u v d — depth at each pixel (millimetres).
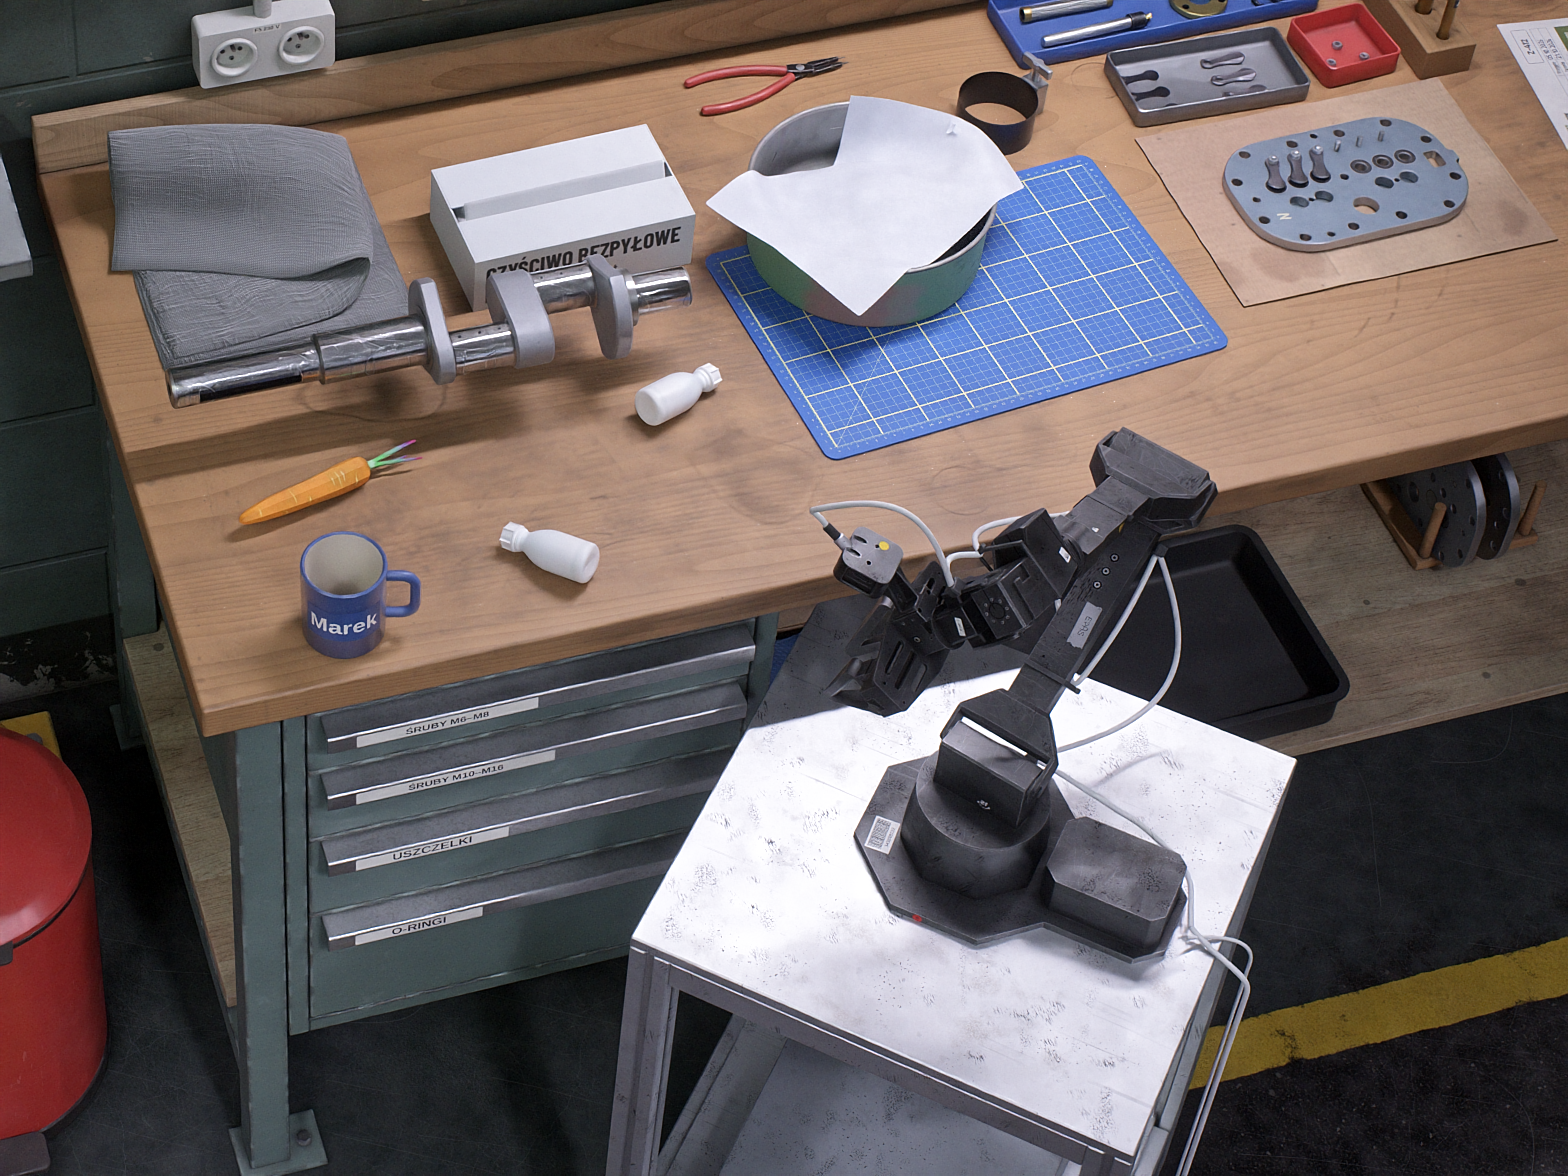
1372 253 3514
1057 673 3087
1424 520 4142
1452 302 3471
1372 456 3325
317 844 3372
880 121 3545
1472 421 3357
